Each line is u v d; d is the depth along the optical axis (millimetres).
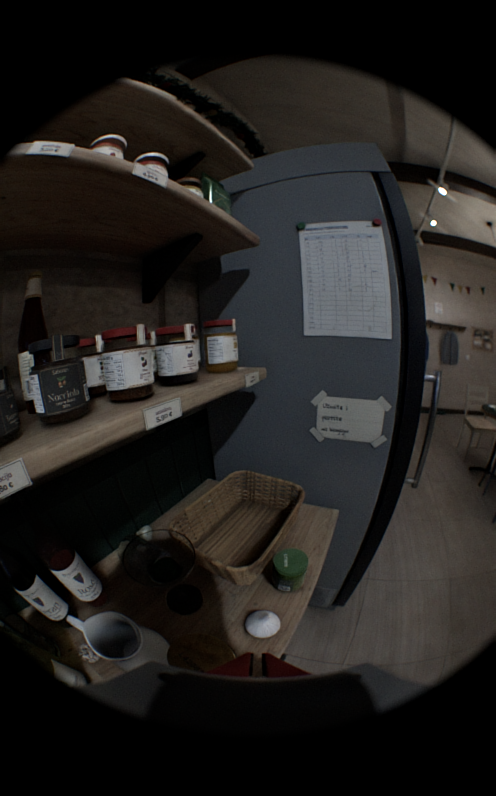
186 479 663
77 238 245
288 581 299
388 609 633
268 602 298
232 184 480
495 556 519
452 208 1125
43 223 150
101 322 387
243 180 462
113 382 251
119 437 209
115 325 421
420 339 398
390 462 503
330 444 560
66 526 299
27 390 213
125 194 182
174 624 233
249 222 501
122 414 218
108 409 239
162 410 262
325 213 409
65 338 173
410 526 1206
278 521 527
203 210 280
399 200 308
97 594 224
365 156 285
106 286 379
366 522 556
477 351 2699
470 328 2681
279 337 555
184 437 651
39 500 252
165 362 341
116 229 270
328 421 547
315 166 363
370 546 564
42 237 182
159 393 311
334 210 396
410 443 458
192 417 670
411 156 670
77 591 192
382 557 1025
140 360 263
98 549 359
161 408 260
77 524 326
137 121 126
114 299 405
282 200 442
